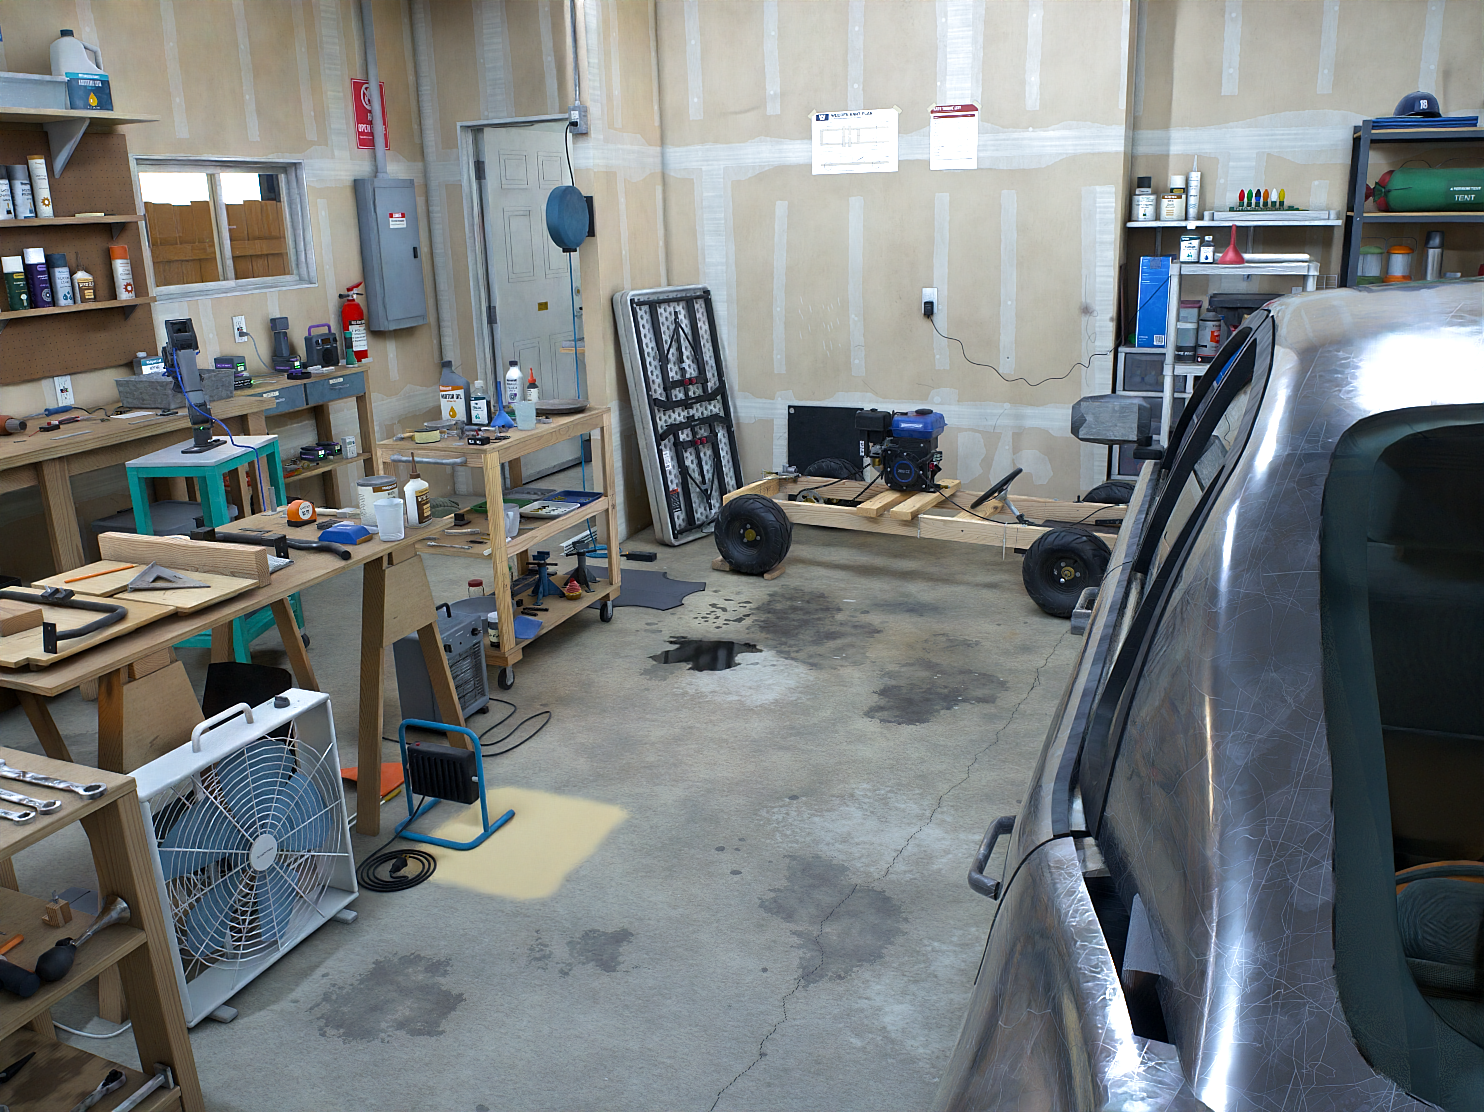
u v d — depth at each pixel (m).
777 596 4.889
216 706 3.156
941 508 5.387
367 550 2.975
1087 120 5.042
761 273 5.806
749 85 5.568
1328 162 5.112
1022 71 5.087
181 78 4.832
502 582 3.854
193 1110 1.923
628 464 5.776
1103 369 5.306
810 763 3.407
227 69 5.053
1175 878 0.854
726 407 5.936
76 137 4.220
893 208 5.470
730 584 5.065
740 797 3.222
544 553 4.415
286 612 3.441
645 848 2.976
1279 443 1.102
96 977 2.500
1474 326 1.281
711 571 5.257
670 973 2.478
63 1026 2.332
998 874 2.805
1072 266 5.235
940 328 5.541
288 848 2.565
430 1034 2.306
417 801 3.251
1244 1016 0.710
